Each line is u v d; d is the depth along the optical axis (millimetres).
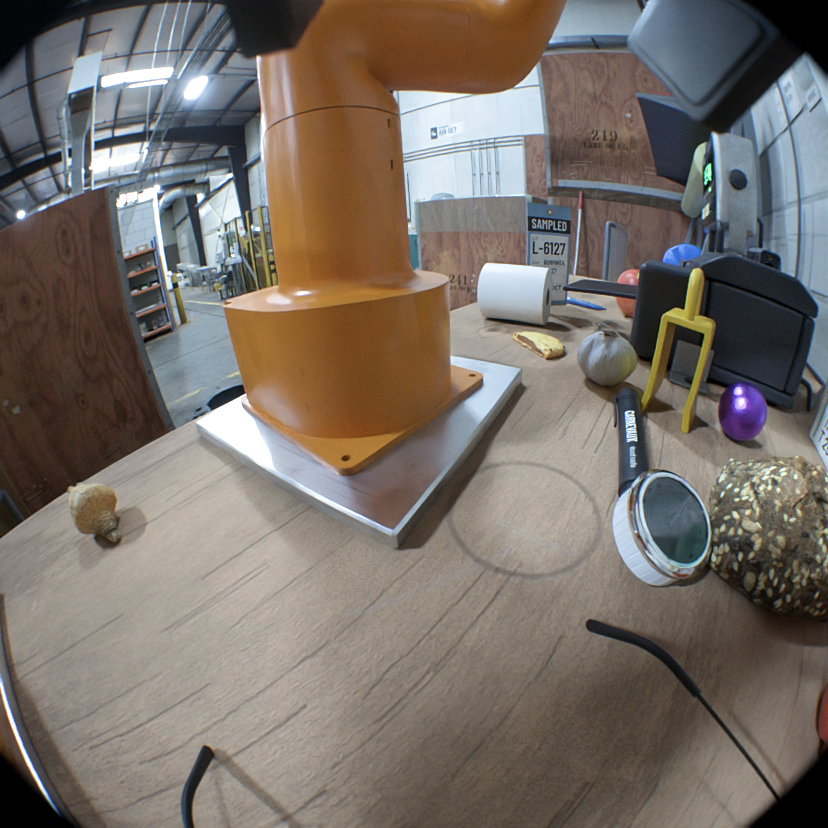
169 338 4621
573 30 2689
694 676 60
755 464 108
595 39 2482
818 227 196
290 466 165
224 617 101
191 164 9980
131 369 1120
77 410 938
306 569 124
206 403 1982
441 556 128
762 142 327
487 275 374
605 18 2081
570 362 289
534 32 87
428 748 63
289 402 172
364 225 144
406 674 86
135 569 114
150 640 84
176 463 188
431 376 181
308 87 100
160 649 82
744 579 74
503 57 108
